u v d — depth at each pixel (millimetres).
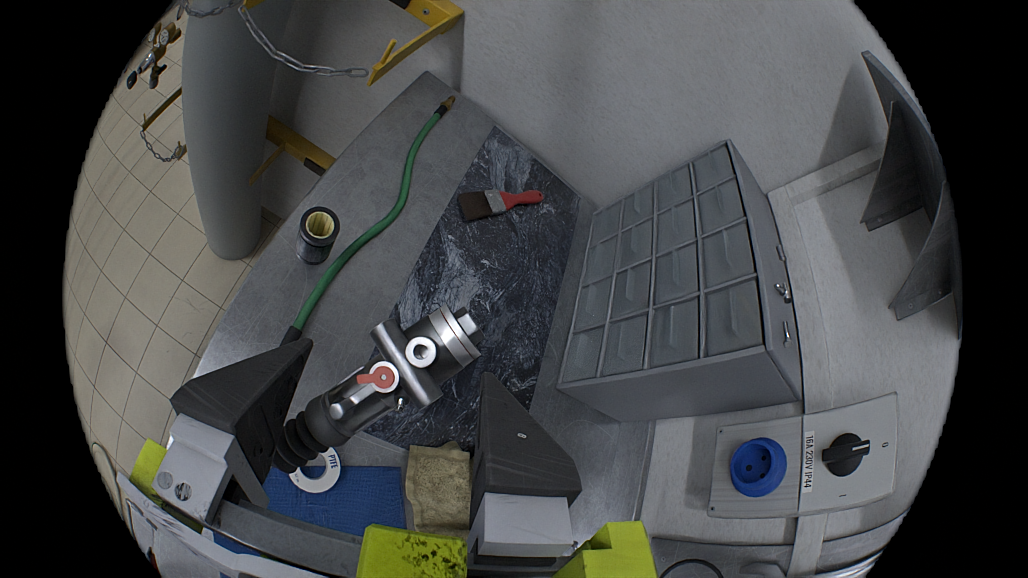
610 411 525
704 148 539
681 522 408
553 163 672
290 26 490
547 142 634
